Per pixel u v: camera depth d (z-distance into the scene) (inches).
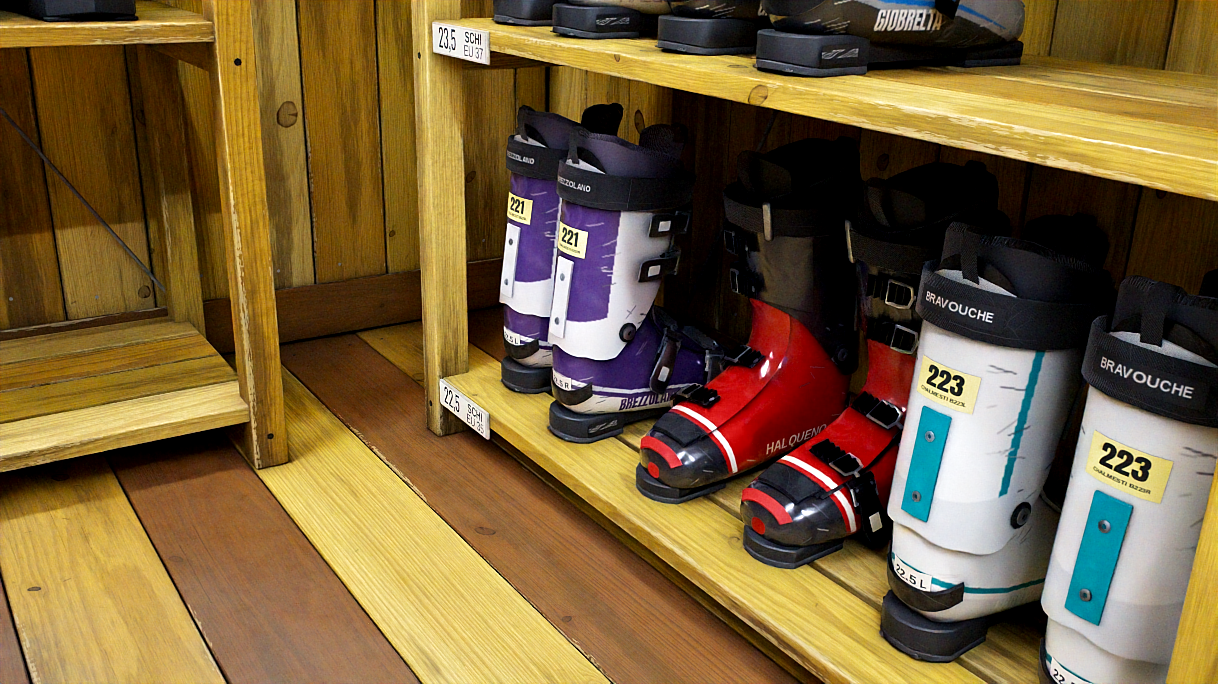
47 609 41.61
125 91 59.62
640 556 46.33
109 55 58.68
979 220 38.02
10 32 41.99
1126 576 27.84
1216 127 26.00
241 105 47.12
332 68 65.38
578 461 47.13
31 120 57.58
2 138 57.10
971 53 36.63
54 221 59.68
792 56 32.98
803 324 44.25
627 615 42.21
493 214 74.18
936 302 32.25
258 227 49.08
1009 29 36.48
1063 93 31.15
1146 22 39.26
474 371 56.37
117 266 62.06
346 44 65.42
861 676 33.91
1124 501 27.70
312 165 66.46
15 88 56.75
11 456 46.55
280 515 48.64
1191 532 27.05
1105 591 28.12
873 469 40.07
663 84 36.40
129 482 51.13
